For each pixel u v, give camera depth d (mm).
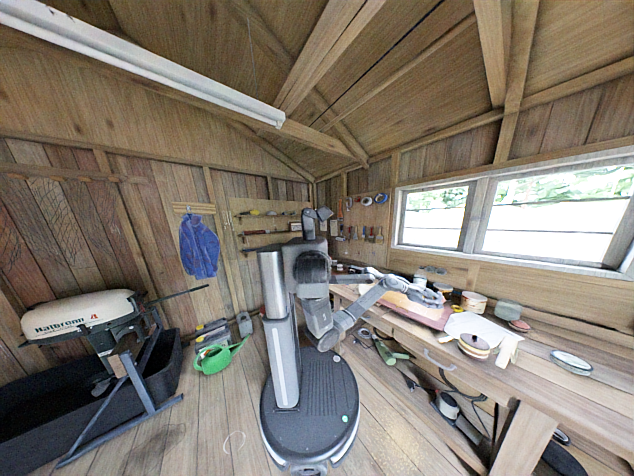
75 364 1040
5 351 955
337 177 1755
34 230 902
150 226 1249
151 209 1235
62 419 750
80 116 980
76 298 846
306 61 595
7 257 908
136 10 837
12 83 838
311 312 458
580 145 639
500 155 778
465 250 970
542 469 606
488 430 720
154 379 945
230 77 1048
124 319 919
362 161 1358
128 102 1084
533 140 722
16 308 937
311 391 874
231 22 769
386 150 1258
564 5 490
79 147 975
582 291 672
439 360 670
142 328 1071
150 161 1187
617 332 618
